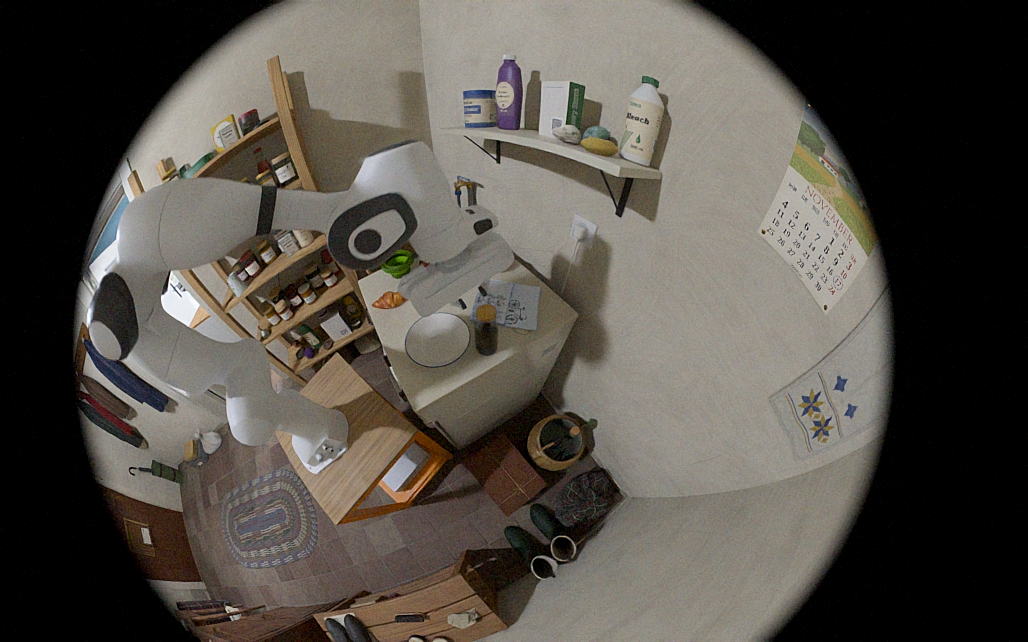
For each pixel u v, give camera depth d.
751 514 0.226
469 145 0.752
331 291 1.093
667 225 0.366
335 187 0.865
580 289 0.740
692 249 0.341
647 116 0.196
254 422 0.258
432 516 1.061
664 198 0.334
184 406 0.802
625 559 0.534
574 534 0.974
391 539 0.970
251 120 0.249
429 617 0.466
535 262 0.876
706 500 0.464
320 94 0.418
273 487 1.034
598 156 0.271
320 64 0.273
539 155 0.540
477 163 0.793
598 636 0.235
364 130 0.708
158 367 0.104
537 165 0.573
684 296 0.415
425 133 0.887
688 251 0.353
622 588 0.390
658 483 0.749
